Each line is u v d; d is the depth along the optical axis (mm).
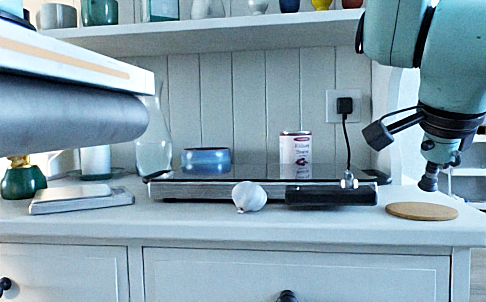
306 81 913
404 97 897
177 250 531
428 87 388
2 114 188
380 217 491
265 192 534
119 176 947
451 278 478
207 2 735
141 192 714
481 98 366
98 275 552
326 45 888
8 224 534
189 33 739
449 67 356
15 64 199
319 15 672
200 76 953
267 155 944
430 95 390
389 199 600
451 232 442
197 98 959
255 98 936
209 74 949
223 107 950
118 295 552
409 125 404
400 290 486
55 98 234
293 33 759
